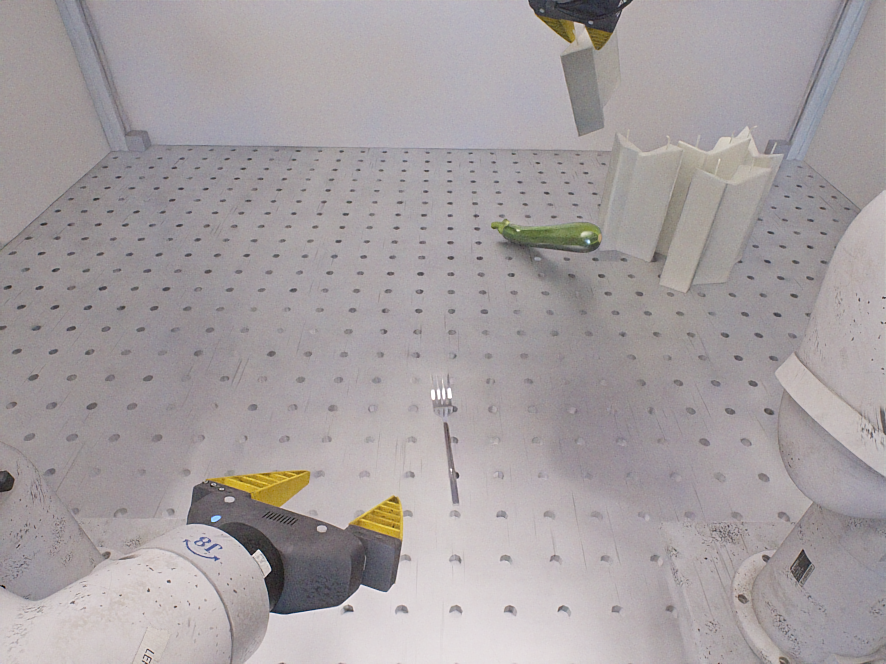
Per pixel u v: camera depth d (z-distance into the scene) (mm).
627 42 1209
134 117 1307
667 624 523
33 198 1067
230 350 800
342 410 718
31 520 394
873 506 303
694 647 508
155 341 812
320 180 1217
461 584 549
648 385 760
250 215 1096
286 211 1111
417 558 569
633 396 744
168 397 730
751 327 858
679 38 1204
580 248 931
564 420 711
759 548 565
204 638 235
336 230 1058
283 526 327
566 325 855
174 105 1290
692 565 551
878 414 284
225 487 380
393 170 1261
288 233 1047
